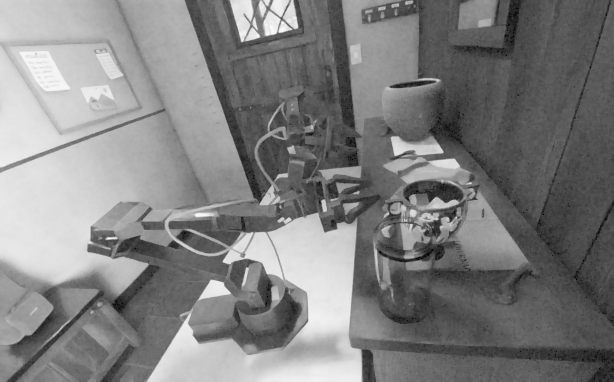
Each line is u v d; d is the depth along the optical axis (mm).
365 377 989
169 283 1889
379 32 1660
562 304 373
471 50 792
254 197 2579
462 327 374
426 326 386
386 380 487
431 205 448
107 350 1297
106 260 1670
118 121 1801
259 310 569
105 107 1691
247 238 959
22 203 1270
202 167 2500
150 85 2082
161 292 1821
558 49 418
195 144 2370
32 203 1310
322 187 543
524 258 451
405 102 902
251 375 530
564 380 392
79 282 1505
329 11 1644
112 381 1308
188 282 1861
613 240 338
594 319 346
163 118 2201
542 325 354
